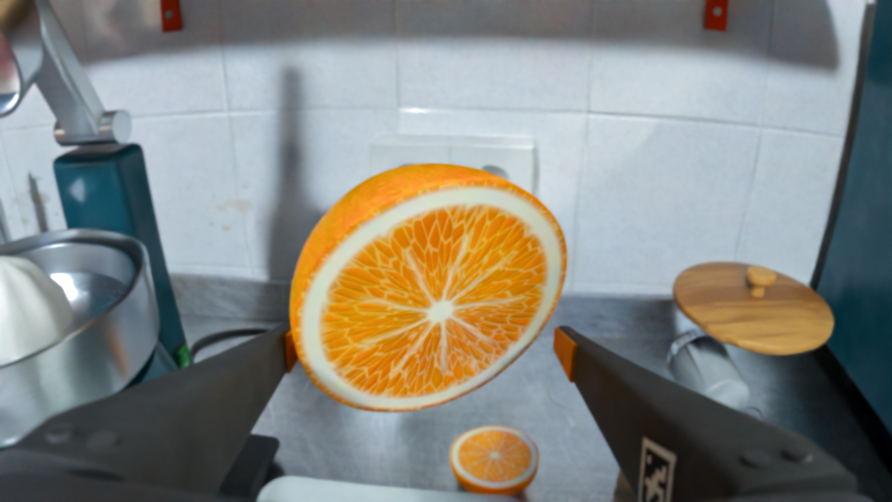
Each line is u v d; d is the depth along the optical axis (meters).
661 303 0.646
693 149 0.576
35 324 0.269
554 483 0.469
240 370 0.105
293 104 0.594
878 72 0.450
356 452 0.504
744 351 0.639
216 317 0.713
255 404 0.112
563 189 0.611
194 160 0.632
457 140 0.573
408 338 0.146
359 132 0.602
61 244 0.360
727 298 0.469
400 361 0.150
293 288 0.130
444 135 0.593
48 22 0.270
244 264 0.689
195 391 0.089
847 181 0.522
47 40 0.273
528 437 0.477
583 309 0.658
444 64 0.562
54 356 0.229
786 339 0.413
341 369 0.143
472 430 0.486
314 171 0.626
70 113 0.321
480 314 0.152
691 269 0.530
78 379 0.244
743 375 0.596
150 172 0.644
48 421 0.067
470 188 0.127
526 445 0.468
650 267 0.642
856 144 0.501
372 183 0.129
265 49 0.568
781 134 0.556
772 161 0.571
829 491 0.063
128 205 0.356
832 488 0.063
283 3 0.545
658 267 0.641
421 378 0.157
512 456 0.456
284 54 0.570
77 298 0.324
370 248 0.126
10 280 0.263
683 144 0.575
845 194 0.527
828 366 0.598
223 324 0.698
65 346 0.234
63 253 0.353
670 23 0.521
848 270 0.519
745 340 0.418
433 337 0.149
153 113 0.609
